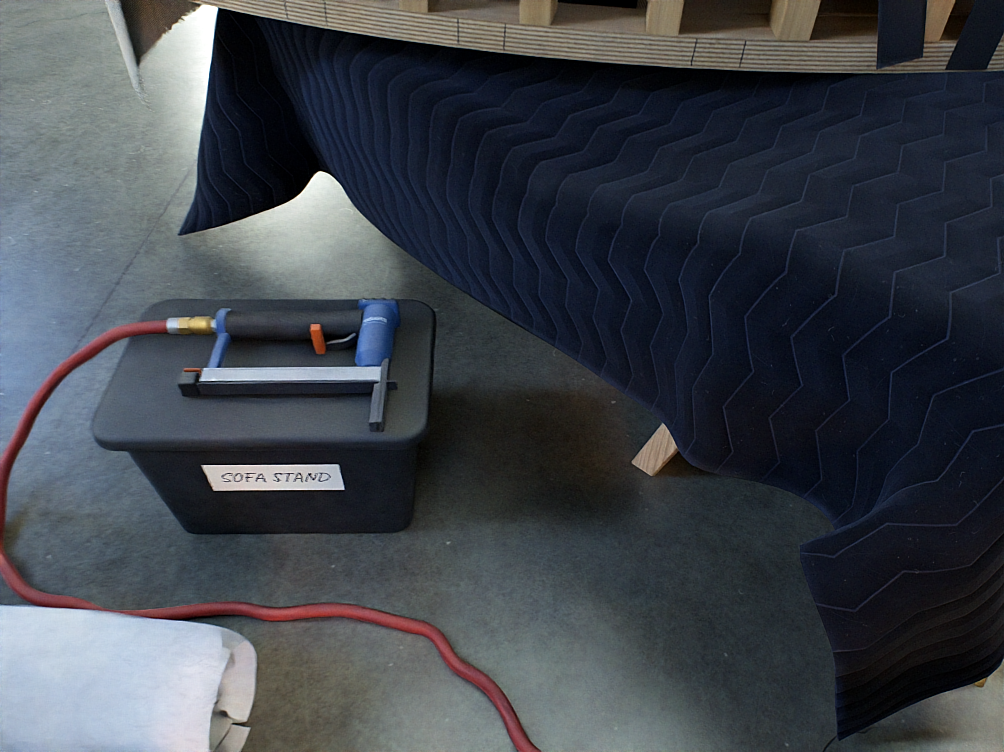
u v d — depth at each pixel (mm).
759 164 850
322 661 948
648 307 861
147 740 773
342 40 1105
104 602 998
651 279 826
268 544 1062
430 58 1061
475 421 1226
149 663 790
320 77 1182
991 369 605
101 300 1415
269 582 1021
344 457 938
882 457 729
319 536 1072
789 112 943
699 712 913
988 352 606
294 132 1453
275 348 988
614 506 1116
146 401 920
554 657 957
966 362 614
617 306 901
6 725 785
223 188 1453
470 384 1283
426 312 1042
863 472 755
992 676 952
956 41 948
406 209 1156
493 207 942
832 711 918
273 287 1451
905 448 694
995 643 767
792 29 934
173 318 980
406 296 1440
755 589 1027
